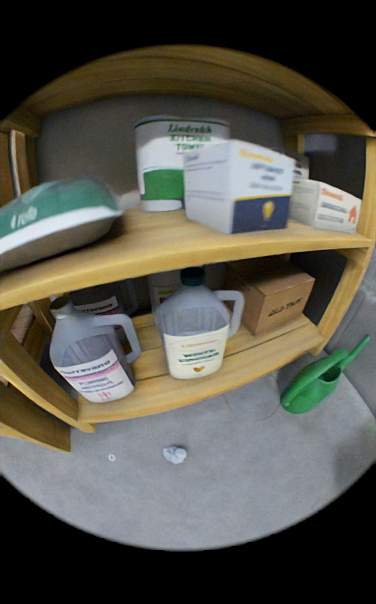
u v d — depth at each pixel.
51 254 0.175
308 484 0.214
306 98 0.171
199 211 0.247
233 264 0.602
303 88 0.135
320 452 0.285
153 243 0.189
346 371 0.467
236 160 0.152
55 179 0.343
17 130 0.151
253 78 0.162
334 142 0.288
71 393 0.505
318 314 0.612
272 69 0.109
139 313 0.672
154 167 0.304
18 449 0.272
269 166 0.169
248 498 0.234
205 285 0.586
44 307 0.486
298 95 0.173
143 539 0.136
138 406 0.385
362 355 0.397
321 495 0.164
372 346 0.356
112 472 0.307
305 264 0.638
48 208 0.136
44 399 0.249
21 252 0.139
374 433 0.236
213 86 0.228
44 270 0.159
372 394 0.324
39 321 0.477
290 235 0.215
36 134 0.221
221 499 0.245
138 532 0.155
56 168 0.326
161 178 0.319
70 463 0.301
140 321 0.636
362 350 0.399
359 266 0.343
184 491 0.273
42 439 0.253
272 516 0.166
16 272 0.168
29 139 0.214
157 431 0.424
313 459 0.275
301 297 0.541
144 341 0.560
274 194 0.196
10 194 0.288
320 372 0.304
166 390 0.423
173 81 0.208
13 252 0.131
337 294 0.444
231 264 0.602
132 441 0.394
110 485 0.271
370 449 0.199
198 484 0.289
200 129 0.266
